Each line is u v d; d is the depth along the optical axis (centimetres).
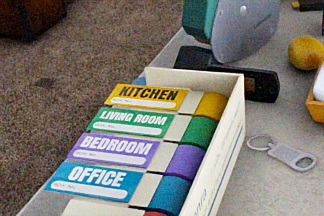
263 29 94.0
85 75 246.5
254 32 92.2
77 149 68.2
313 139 75.9
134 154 66.4
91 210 60.1
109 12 293.0
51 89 240.1
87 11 296.1
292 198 67.8
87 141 69.2
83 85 240.3
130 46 262.3
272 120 80.0
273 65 91.1
